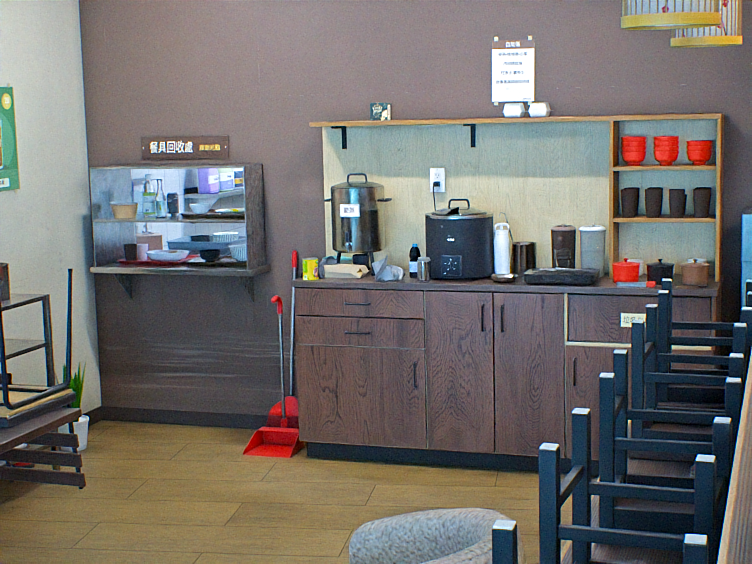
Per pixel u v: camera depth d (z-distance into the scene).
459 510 3.335
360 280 6.151
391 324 6.070
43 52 6.594
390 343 6.086
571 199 6.201
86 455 6.497
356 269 6.222
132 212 6.848
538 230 6.273
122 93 6.902
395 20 6.370
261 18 6.591
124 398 7.165
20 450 4.560
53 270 6.723
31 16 6.484
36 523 5.445
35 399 4.222
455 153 6.350
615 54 6.057
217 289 6.888
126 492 5.852
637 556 2.871
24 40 6.429
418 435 6.107
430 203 6.427
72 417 4.252
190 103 6.784
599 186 6.150
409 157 6.428
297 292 6.200
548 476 2.324
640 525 2.936
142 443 6.701
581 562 2.612
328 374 6.209
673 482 3.182
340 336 6.161
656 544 2.277
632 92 6.056
